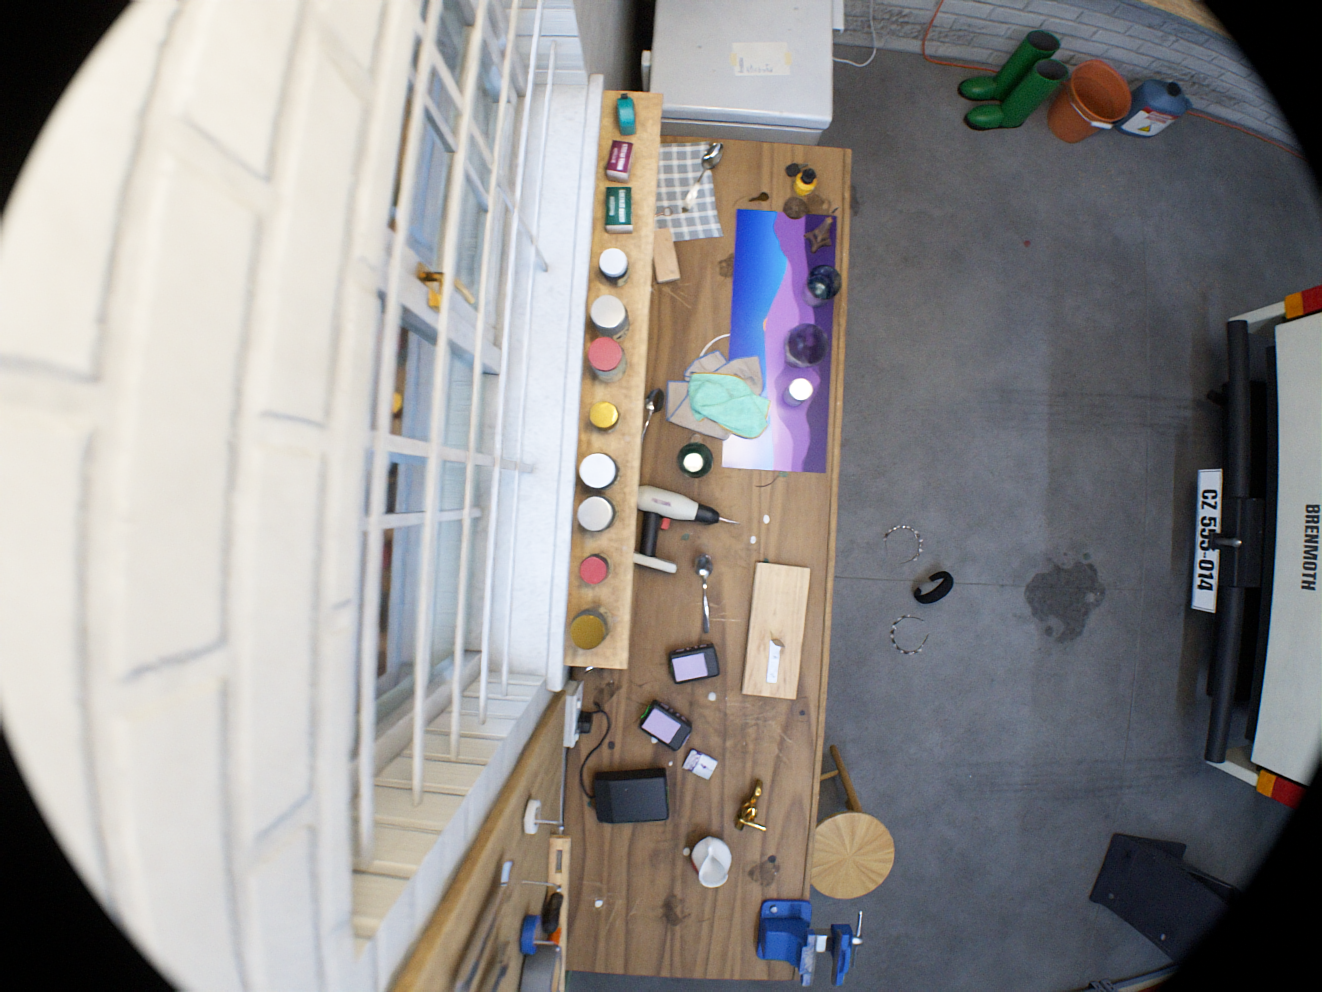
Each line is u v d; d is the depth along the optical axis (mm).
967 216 2457
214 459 272
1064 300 2446
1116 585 2406
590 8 1168
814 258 1536
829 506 1518
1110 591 2405
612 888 1484
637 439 1317
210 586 272
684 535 1514
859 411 2429
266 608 317
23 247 160
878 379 2433
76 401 193
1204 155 2472
